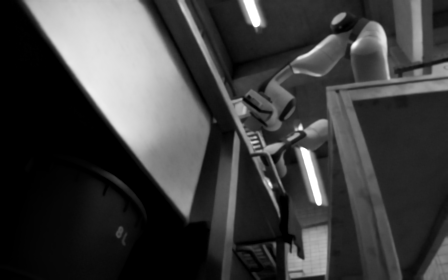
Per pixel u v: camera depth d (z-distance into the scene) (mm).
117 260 464
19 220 390
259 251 1673
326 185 4154
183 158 640
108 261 441
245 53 3535
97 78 439
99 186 460
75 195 433
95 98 428
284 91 1303
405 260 1074
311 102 3889
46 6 363
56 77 400
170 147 600
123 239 478
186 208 611
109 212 459
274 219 1135
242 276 884
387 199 832
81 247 408
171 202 568
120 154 491
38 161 449
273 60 3414
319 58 1252
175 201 578
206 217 1187
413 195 811
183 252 767
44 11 359
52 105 435
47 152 451
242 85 3478
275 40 3385
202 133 753
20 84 414
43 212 403
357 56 892
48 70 393
